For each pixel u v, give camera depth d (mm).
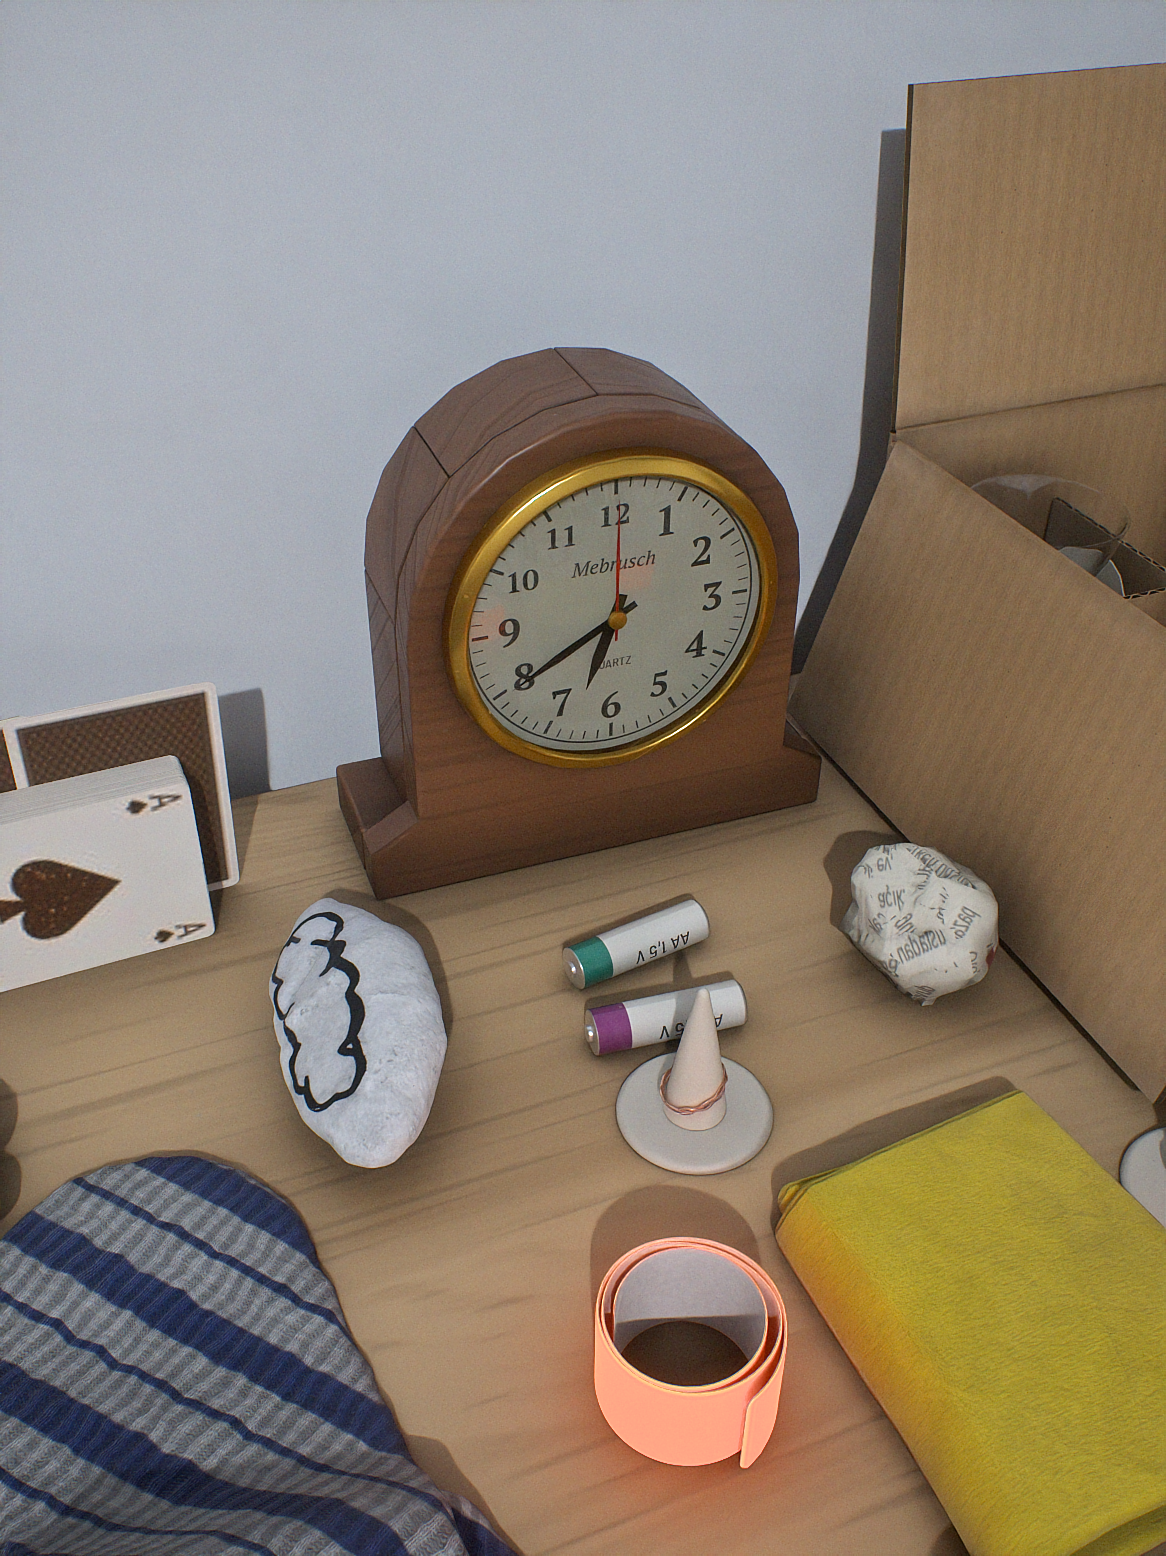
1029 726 480
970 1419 344
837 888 525
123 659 540
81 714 454
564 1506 347
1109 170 529
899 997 482
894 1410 359
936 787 518
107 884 474
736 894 522
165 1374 367
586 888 524
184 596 535
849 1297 377
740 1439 355
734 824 554
